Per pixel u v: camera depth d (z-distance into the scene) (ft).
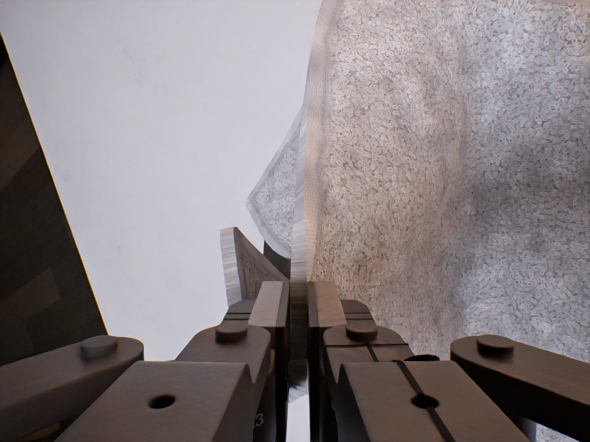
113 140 1.366
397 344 0.219
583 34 0.596
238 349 0.215
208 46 1.091
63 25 1.435
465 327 0.730
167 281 1.310
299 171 0.422
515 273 0.697
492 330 0.732
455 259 0.686
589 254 0.622
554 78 0.625
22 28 1.583
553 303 0.662
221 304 1.192
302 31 0.935
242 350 0.214
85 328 6.223
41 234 6.580
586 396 0.168
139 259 1.374
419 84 0.564
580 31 0.598
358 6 0.584
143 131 1.278
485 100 0.663
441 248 0.652
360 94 0.511
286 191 0.924
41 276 6.764
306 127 0.447
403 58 0.559
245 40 1.024
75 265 6.142
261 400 0.223
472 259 0.709
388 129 0.513
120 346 0.220
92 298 6.006
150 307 1.376
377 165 0.483
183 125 1.180
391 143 0.509
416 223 0.529
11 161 6.807
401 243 0.507
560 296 0.654
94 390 0.192
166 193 1.258
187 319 1.282
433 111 0.574
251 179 1.071
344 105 0.492
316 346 0.258
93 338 0.217
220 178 1.130
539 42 0.622
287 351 0.302
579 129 0.619
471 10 0.626
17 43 1.618
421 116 0.554
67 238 6.165
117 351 0.214
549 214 0.653
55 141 1.561
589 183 0.616
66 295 6.405
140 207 1.335
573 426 0.166
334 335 0.233
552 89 0.629
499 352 0.203
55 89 1.515
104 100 1.365
